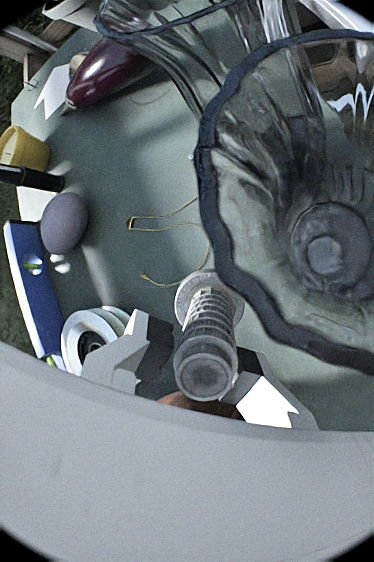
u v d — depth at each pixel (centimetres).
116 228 31.4
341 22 16.3
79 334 30.1
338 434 6.8
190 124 26.8
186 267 27.7
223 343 8.4
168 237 28.5
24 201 40.5
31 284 33.8
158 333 9.2
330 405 21.9
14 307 259.8
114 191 31.4
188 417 5.5
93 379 6.1
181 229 27.8
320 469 5.2
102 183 32.2
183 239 27.7
